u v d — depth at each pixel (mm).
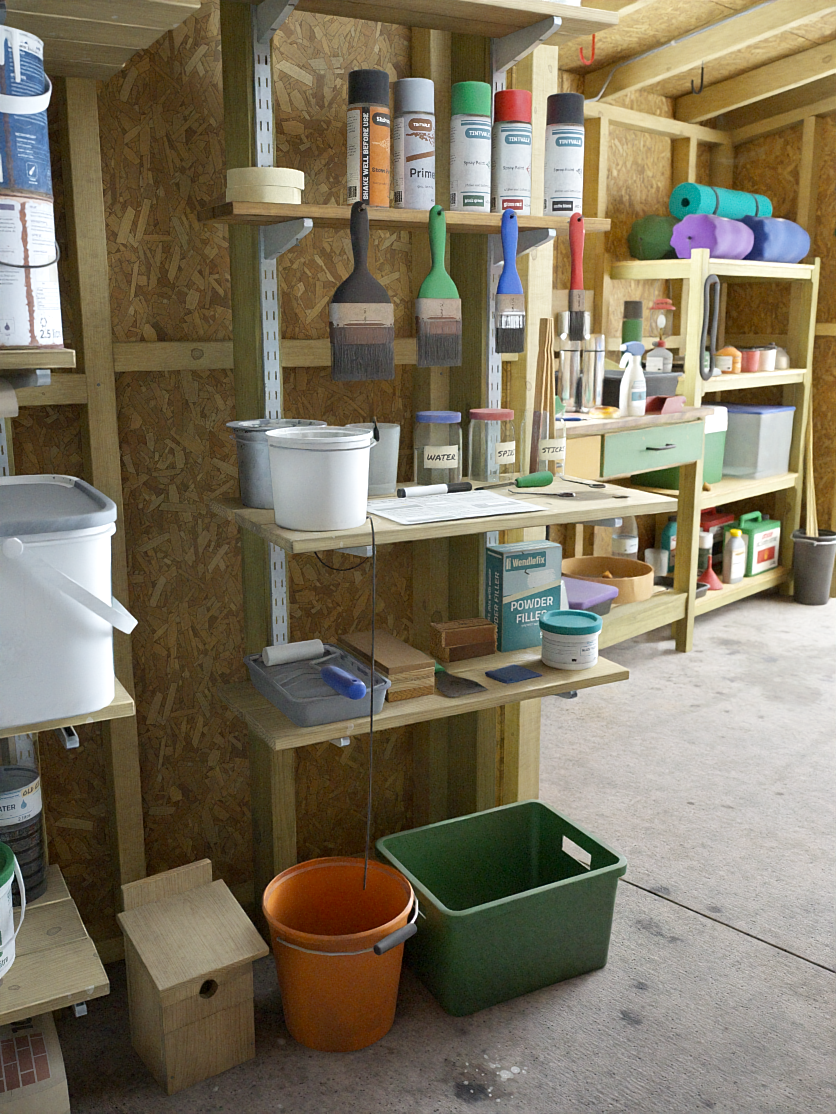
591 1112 1576
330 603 2092
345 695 1573
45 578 1150
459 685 1771
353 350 1564
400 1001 1830
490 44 1809
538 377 1895
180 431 1883
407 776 2259
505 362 2108
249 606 1889
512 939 1796
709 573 4071
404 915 1686
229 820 2079
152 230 1794
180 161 1793
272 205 1503
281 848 1923
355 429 1544
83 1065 1676
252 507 1632
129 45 1319
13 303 1135
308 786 2149
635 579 3507
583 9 1677
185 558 1933
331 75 1887
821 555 4220
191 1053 1619
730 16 3355
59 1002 1383
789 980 1886
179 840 2037
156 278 1812
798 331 4318
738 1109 1582
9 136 1104
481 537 1997
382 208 1583
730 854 2324
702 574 4090
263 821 1950
